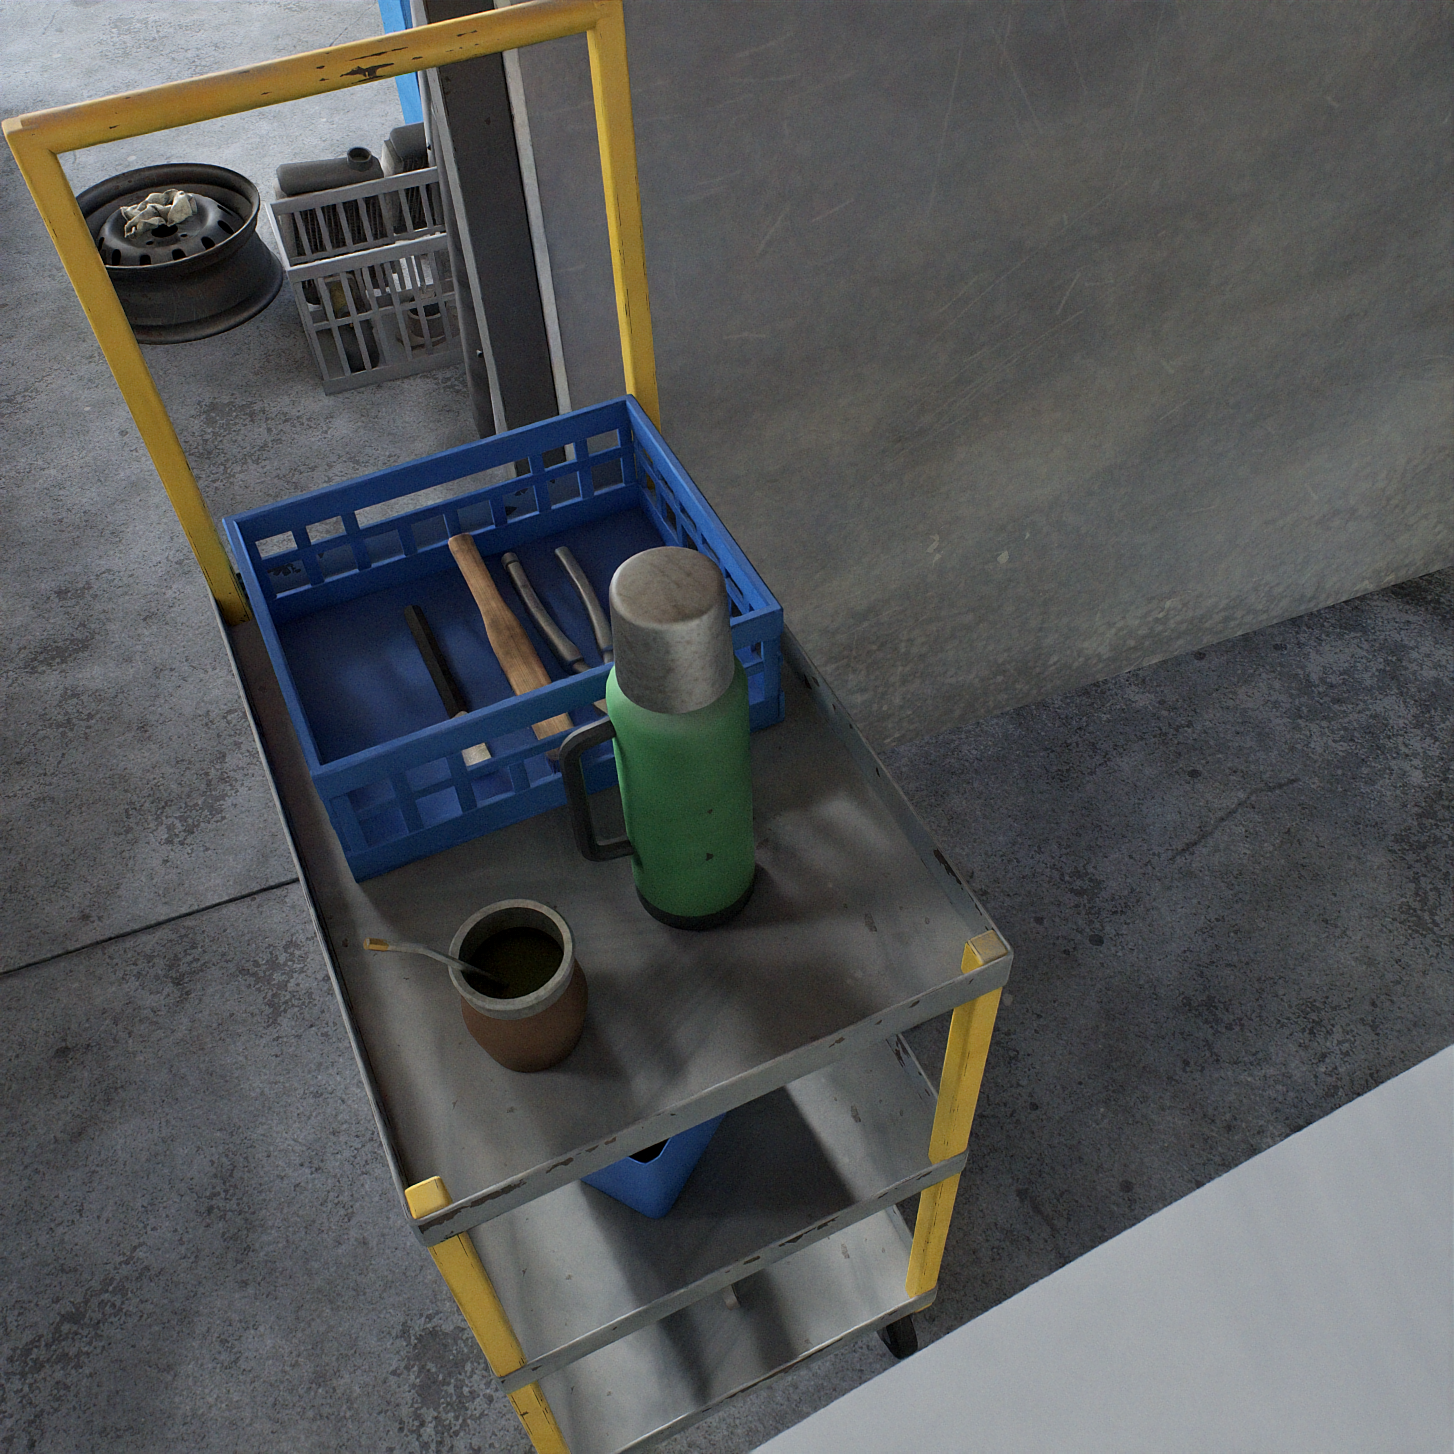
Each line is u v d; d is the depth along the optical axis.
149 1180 1.747
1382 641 2.250
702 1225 1.195
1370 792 2.058
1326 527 2.142
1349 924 1.916
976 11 1.323
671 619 0.785
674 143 1.307
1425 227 1.751
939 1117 1.154
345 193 2.768
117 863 2.064
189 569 2.473
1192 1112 1.750
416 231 2.880
